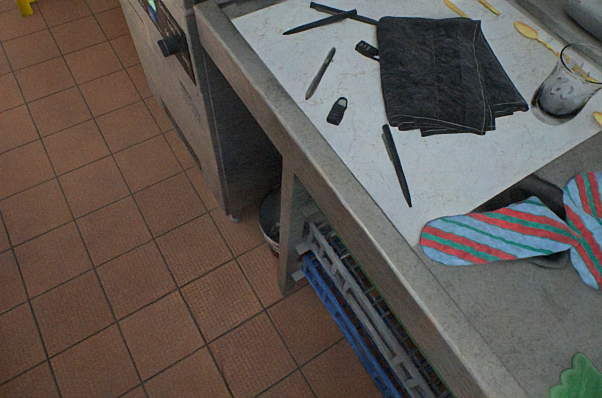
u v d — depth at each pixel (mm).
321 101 653
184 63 876
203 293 1372
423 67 662
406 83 643
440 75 655
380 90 672
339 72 687
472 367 443
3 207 1480
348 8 770
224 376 1253
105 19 1992
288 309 1363
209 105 929
